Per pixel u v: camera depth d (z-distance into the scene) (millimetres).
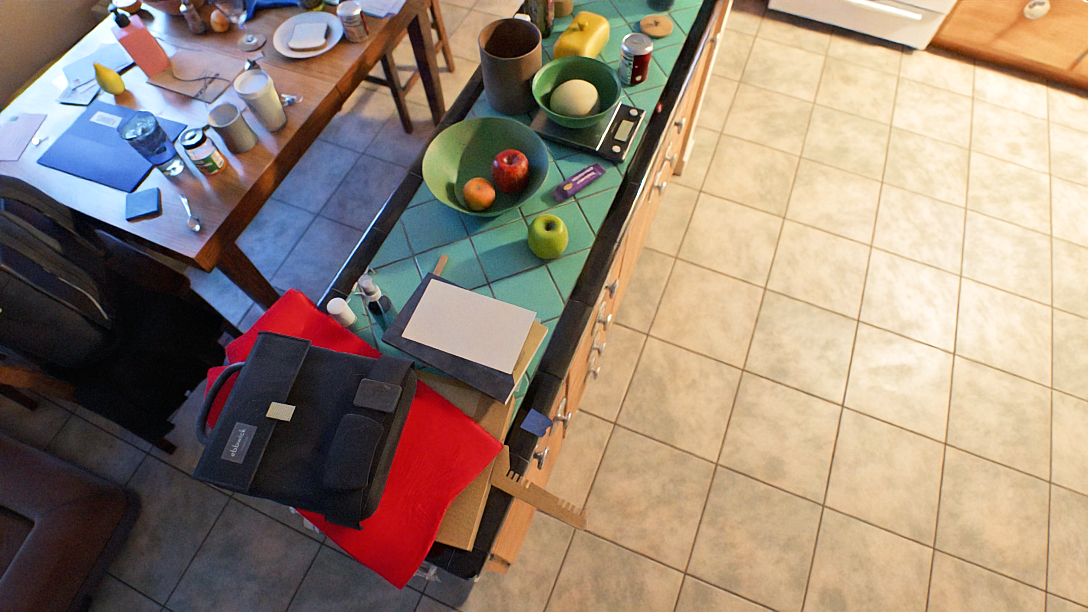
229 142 1344
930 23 2455
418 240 1060
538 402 910
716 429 1815
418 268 1034
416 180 1121
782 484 1734
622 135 1151
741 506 1706
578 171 1133
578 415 1840
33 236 1252
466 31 2707
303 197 2255
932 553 1638
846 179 2278
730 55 2618
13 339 1228
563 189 1090
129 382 1448
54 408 1858
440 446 826
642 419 1833
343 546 769
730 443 1794
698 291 2046
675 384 1886
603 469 1761
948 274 2072
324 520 782
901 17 2455
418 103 2488
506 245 1054
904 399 1854
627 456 1779
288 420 773
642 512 1701
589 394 1873
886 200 2229
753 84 2530
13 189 1168
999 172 2296
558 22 1344
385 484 778
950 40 2532
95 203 1316
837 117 2436
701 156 2336
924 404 1845
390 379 810
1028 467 1745
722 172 2297
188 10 1520
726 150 2350
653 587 1607
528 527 1556
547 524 1688
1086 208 2211
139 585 1610
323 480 742
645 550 1652
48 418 1842
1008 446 1777
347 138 2397
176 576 1622
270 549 1658
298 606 1588
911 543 1650
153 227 1282
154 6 1558
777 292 2044
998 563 1619
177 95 1479
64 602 1493
